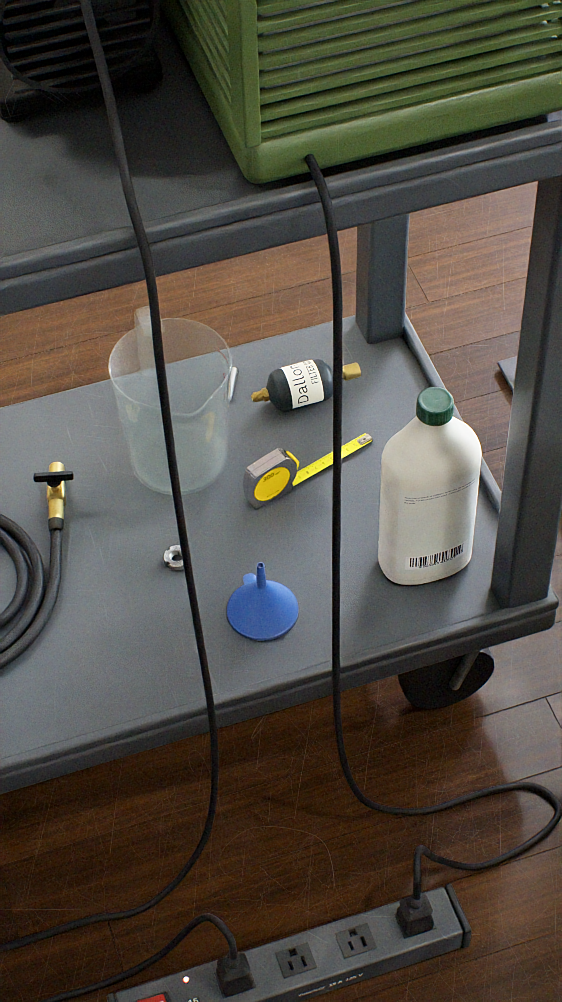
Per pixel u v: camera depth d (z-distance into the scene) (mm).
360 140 1271
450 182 1308
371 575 1827
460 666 1896
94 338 2307
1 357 2290
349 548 1848
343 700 1973
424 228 2417
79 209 1283
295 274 2369
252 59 1188
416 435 1673
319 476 1905
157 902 1820
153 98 1355
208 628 1791
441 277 2361
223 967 1714
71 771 1727
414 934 1762
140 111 1346
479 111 1287
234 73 1213
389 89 1247
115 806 1899
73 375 2269
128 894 1838
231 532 1863
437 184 1306
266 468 1843
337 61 1216
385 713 1962
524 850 1856
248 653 1773
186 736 1747
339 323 1321
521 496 1651
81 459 1926
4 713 1736
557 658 2000
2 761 1688
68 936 1812
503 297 2337
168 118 1341
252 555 1845
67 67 1288
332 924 1776
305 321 2318
